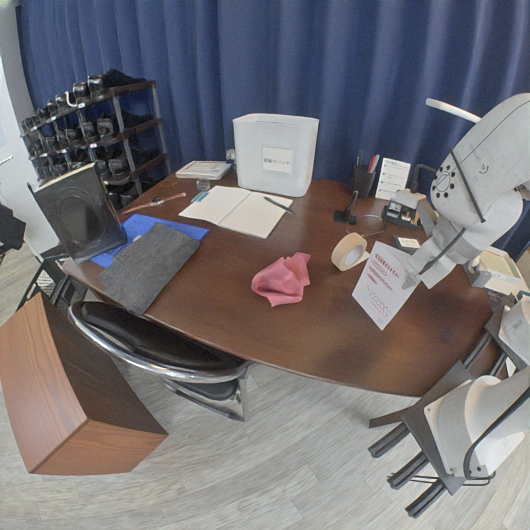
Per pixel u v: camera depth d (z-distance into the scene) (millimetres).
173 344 390
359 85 586
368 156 749
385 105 616
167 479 597
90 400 427
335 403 880
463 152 149
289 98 689
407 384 310
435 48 386
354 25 456
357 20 438
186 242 511
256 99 747
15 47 483
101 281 468
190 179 863
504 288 574
